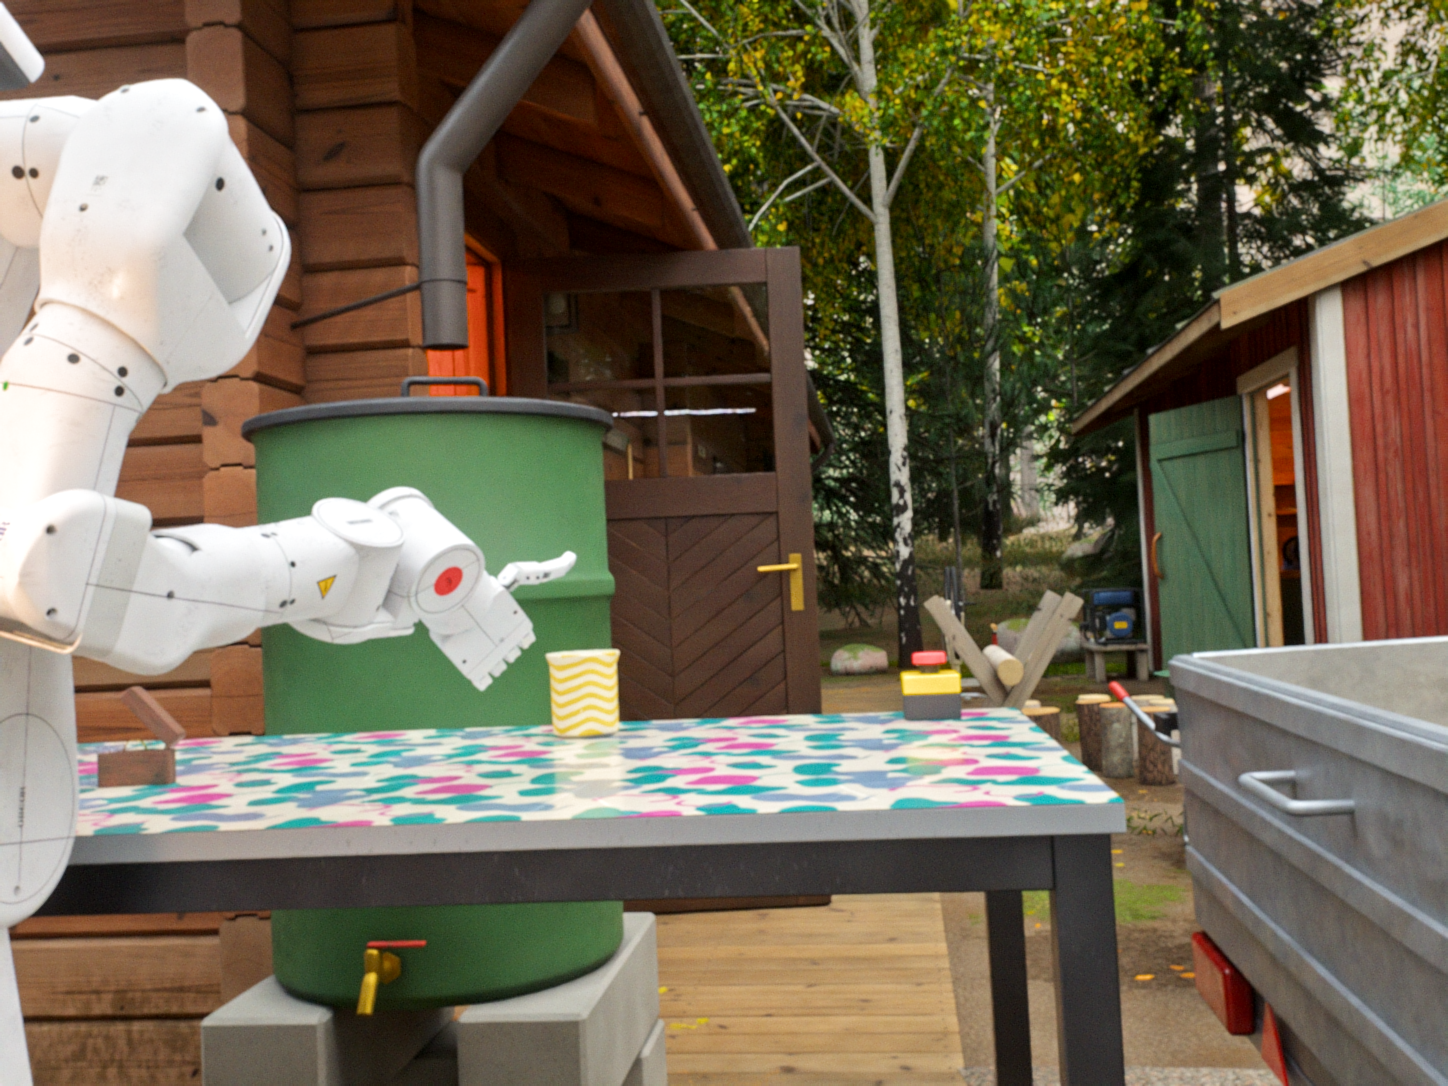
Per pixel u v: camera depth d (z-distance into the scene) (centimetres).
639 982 237.5
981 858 105.3
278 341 264.7
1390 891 103.3
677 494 416.1
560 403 214.0
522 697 208.3
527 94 324.1
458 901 109.3
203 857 110.4
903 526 1423.4
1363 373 701.8
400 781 134.0
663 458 417.2
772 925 394.0
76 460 86.2
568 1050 196.7
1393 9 1451.4
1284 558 944.7
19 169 95.1
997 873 105.1
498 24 315.8
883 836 105.1
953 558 2049.4
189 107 92.0
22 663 94.3
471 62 326.0
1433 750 90.5
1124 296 1641.3
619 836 107.1
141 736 278.7
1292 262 696.9
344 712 204.3
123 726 279.2
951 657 1023.2
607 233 518.7
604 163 418.9
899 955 357.3
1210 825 163.4
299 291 275.5
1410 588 696.4
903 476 1425.7
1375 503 699.4
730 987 335.9
